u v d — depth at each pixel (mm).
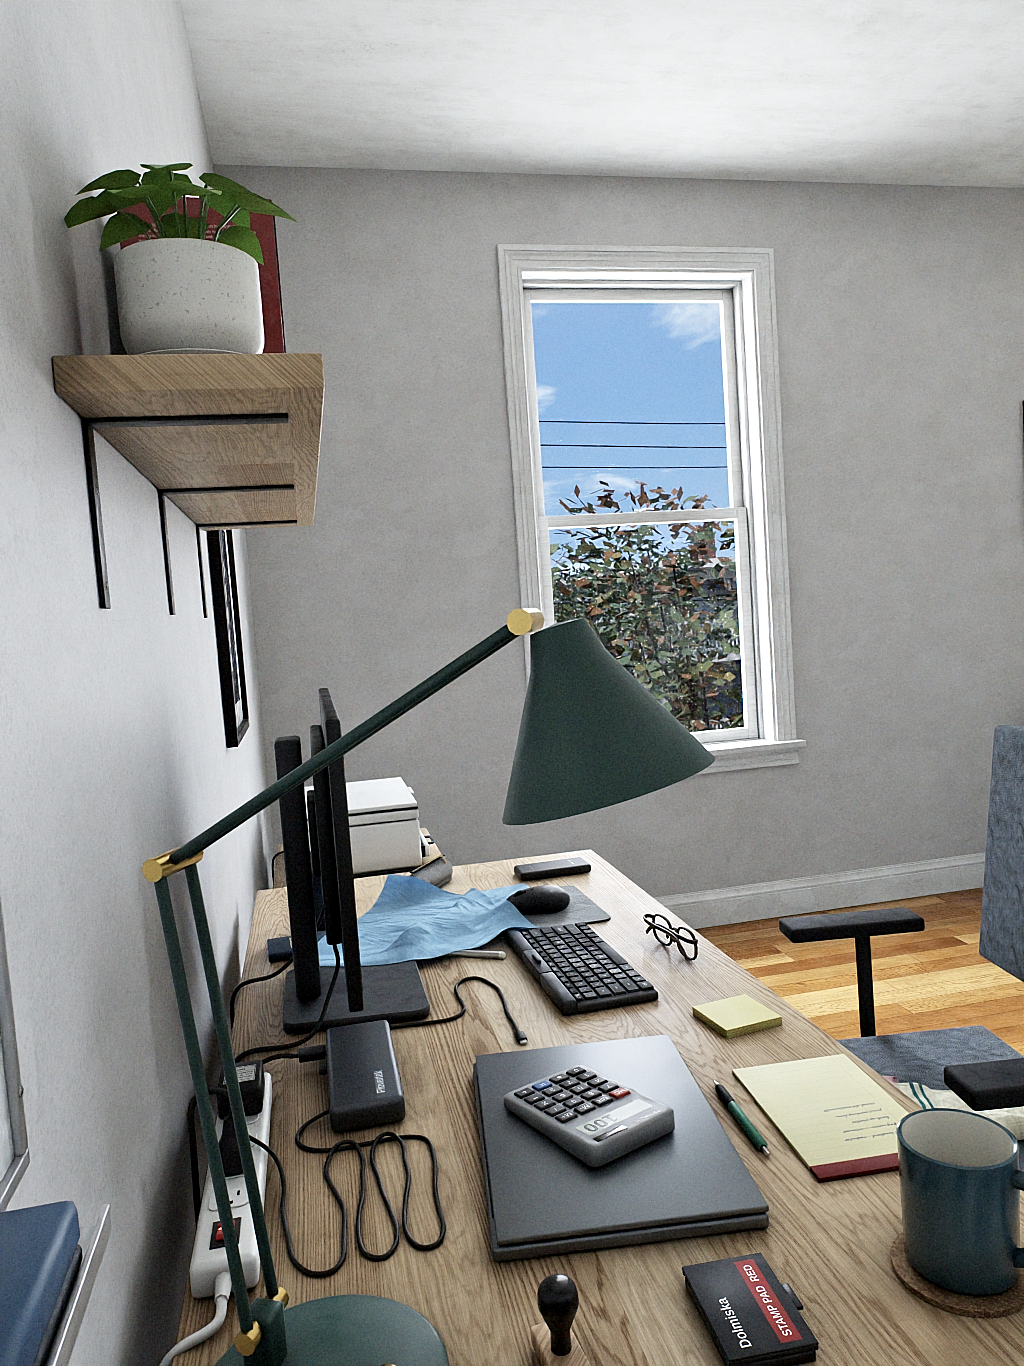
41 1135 542
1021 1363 620
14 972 520
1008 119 3203
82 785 704
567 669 513
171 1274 882
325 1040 1173
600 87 2833
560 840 3525
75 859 667
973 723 3869
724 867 3672
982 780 3893
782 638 3654
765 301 3561
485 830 3462
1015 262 3788
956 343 3753
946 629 3817
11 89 670
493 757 3453
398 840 2446
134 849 877
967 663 3847
